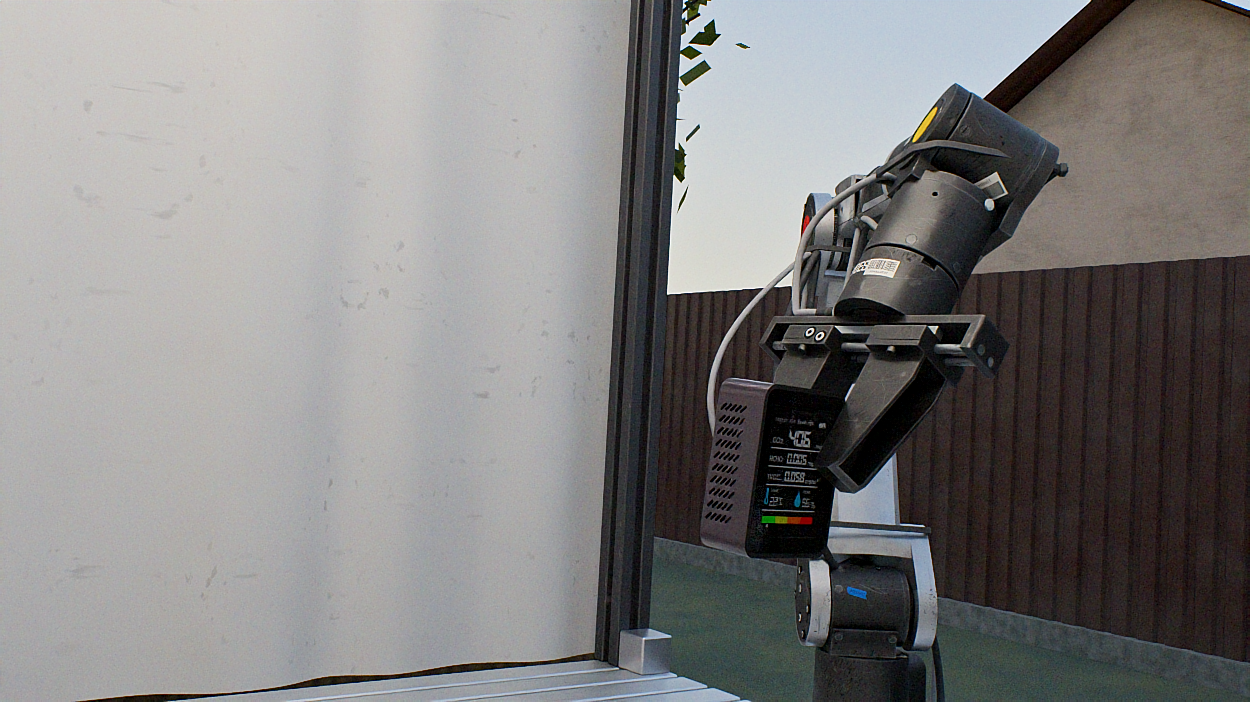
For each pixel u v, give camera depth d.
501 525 1.195
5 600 0.934
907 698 0.876
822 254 0.929
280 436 1.052
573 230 1.234
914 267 0.644
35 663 0.954
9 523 0.936
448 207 1.158
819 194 0.941
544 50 1.218
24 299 0.943
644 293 1.220
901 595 0.868
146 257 1.006
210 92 1.030
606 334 1.270
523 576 1.201
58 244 0.963
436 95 1.147
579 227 1.239
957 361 0.611
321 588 1.091
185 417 1.019
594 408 1.259
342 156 1.100
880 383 0.615
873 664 0.857
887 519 0.898
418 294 1.134
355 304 1.111
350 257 1.108
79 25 0.974
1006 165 0.676
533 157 1.212
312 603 1.082
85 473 0.979
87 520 0.980
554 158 1.221
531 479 1.205
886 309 0.639
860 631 0.860
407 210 1.129
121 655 0.996
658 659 1.179
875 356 0.630
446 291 1.157
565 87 1.228
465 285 1.174
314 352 1.078
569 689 1.097
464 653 1.176
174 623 1.013
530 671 1.160
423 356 1.138
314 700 1.019
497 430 1.194
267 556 1.044
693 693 1.108
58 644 0.966
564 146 1.227
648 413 1.225
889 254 0.651
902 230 0.656
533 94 1.212
